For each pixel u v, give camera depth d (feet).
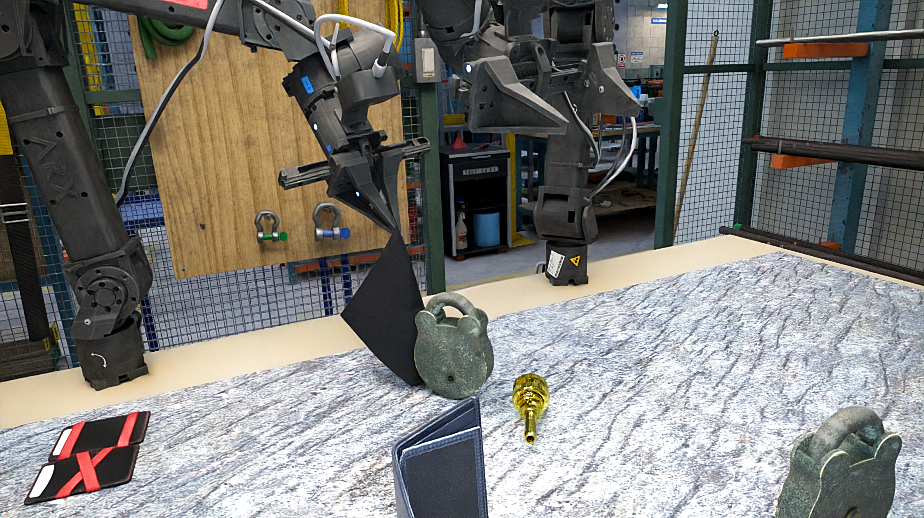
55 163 1.829
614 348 2.169
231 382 2.035
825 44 5.577
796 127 7.282
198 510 1.423
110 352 2.017
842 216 6.367
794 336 2.198
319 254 5.544
